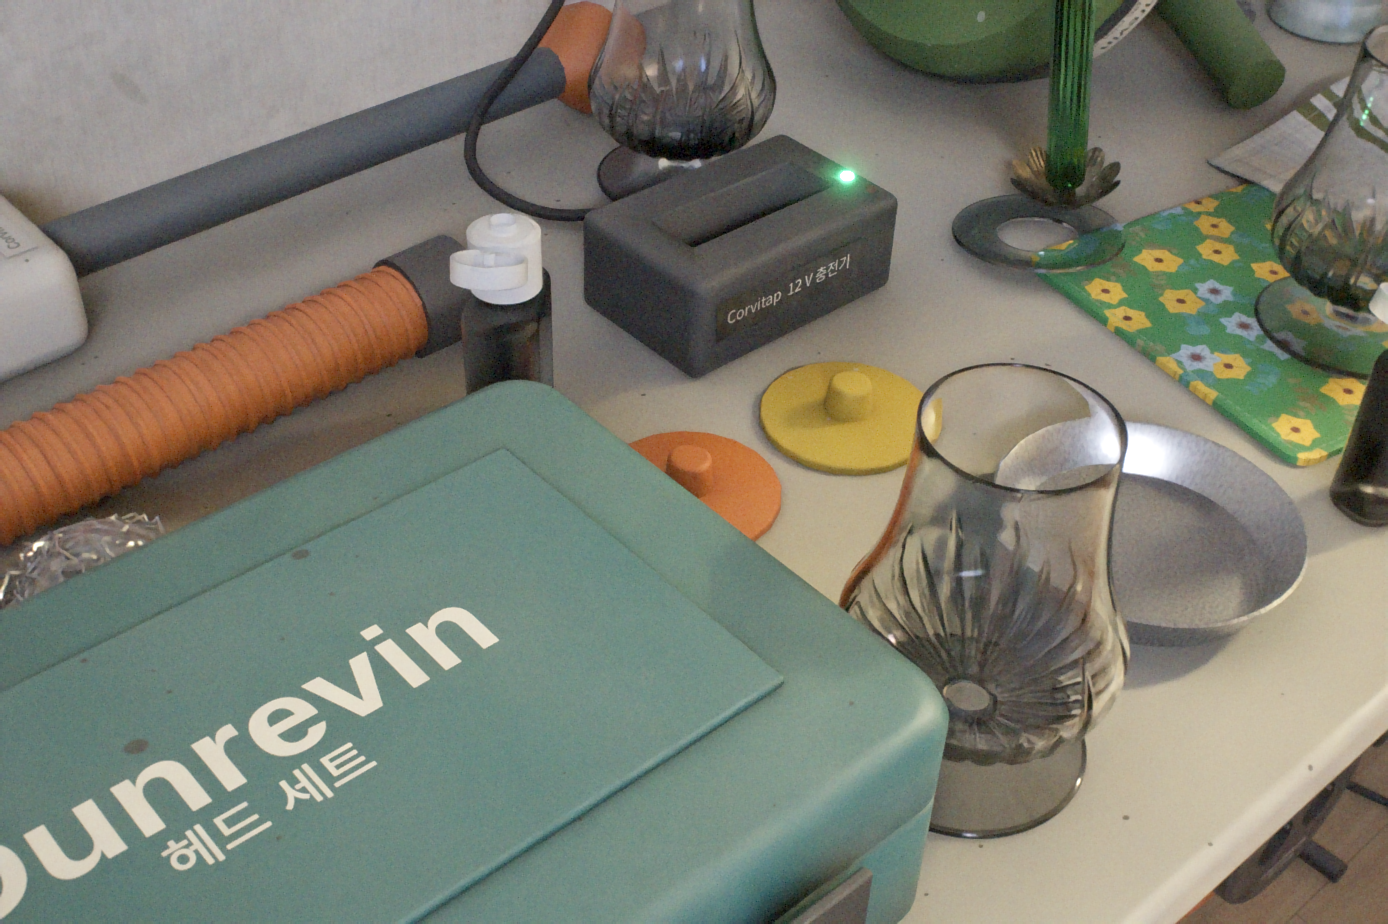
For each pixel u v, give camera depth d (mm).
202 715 350
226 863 321
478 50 777
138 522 478
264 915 312
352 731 348
